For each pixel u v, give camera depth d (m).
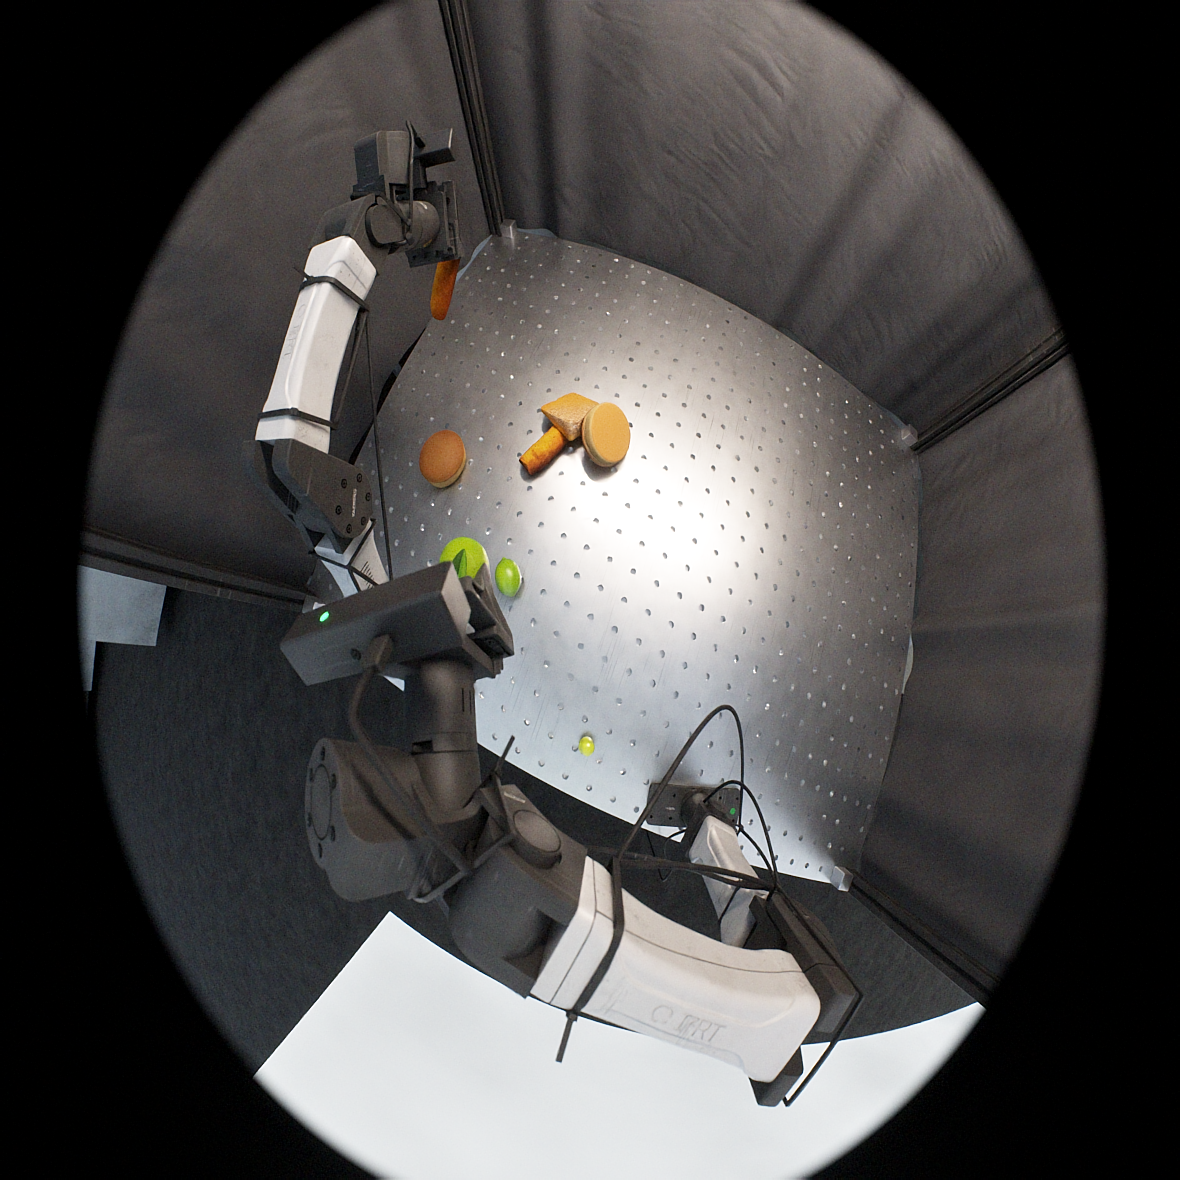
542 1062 0.898
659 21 0.225
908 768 0.491
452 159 0.251
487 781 0.182
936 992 1.065
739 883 0.239
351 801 0.112
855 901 1.282
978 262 0.241
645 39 0.259
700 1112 0.756
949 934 0.242
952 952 0.204
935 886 0.313
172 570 0.246
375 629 0.137
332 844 0.102
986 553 0.407
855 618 0.596
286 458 0.179
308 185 0.256
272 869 1.256
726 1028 0.106
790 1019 0.102
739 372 0.671
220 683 1.414
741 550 0.612
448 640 0.148
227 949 1.079
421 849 0.130
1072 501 0.194
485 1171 0.391
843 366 0.672
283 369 0.181
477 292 0.702
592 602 0.596
